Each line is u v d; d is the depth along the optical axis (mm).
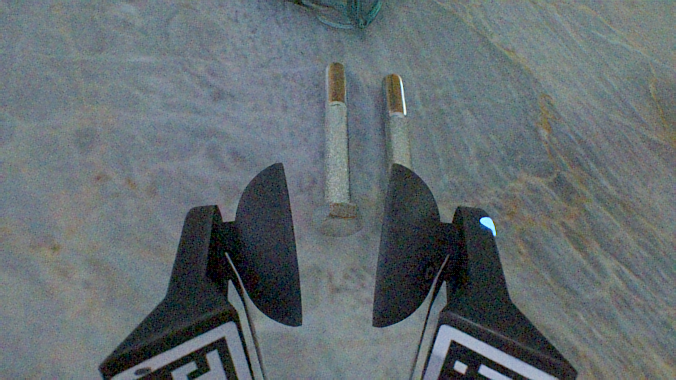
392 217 70
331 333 133
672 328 167
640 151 229
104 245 131
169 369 53
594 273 173
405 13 248
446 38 244
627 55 288
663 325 167
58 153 144
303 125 179
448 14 259
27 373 108
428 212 75
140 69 174
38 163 140
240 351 59
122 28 184
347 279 144
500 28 265
